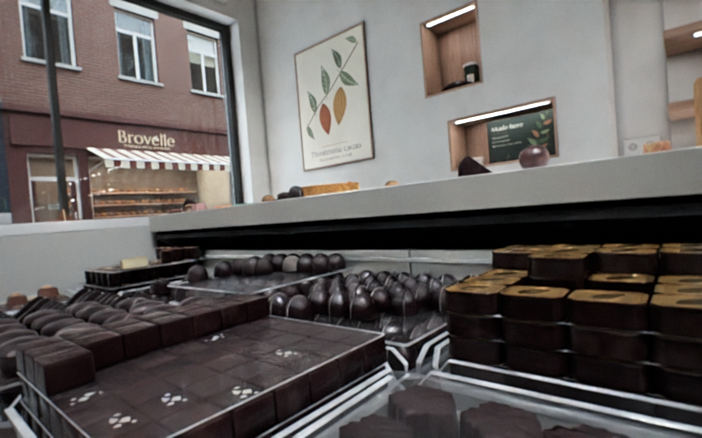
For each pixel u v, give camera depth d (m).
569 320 0.215
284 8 3.392
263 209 0.614
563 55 2.066
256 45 3.625
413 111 2.656
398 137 2.745
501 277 0.288
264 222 0.614
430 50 2.650
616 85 2.140
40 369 0.200
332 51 3.068
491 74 2.310
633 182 0.312
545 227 0.375
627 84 2.109
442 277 0.407
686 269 0.246
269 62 3.564
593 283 0.254
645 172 0.307
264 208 0.612
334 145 3.119
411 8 2.615
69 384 0.202
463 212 0.646
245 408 0.173
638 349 0.194
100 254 0.803
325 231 0.537
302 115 3.327
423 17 2.564
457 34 2.661
